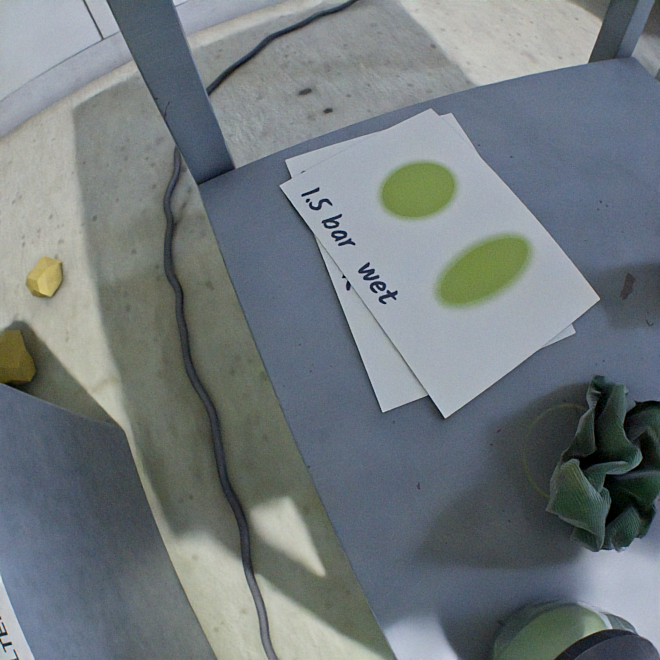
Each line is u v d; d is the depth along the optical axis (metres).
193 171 0.369
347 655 0.514
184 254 0.705
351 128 0.391
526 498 0.290
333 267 0.349
